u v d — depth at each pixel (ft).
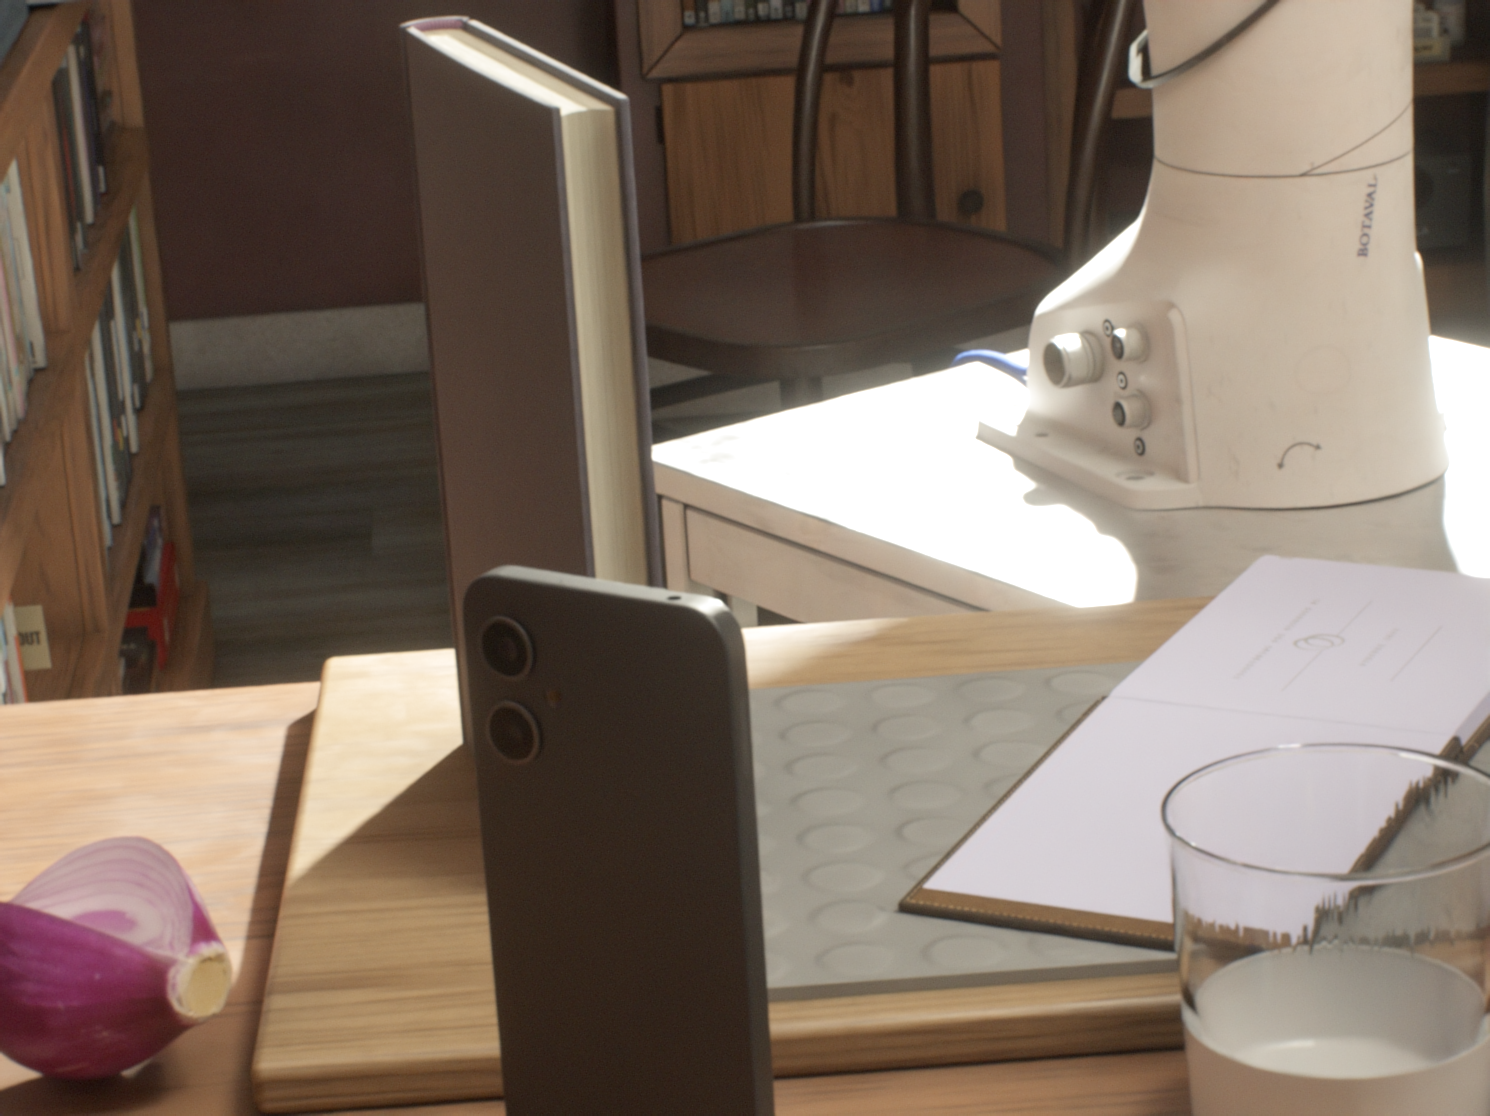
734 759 2.864
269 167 15.634
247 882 3.831
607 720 2.923
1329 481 5.262
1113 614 4.298
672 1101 3.001
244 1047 3.456
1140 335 5.344
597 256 3.416
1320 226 5.195
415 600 13.013
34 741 4.263
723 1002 2.940
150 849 3.411
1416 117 15.979
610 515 3.489
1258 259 5.216
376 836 3.788
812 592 5.427
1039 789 3.698
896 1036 3.315
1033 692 4.032
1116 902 3.451
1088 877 3.504
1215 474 5.283
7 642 8.039
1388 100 5.195
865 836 3.676
